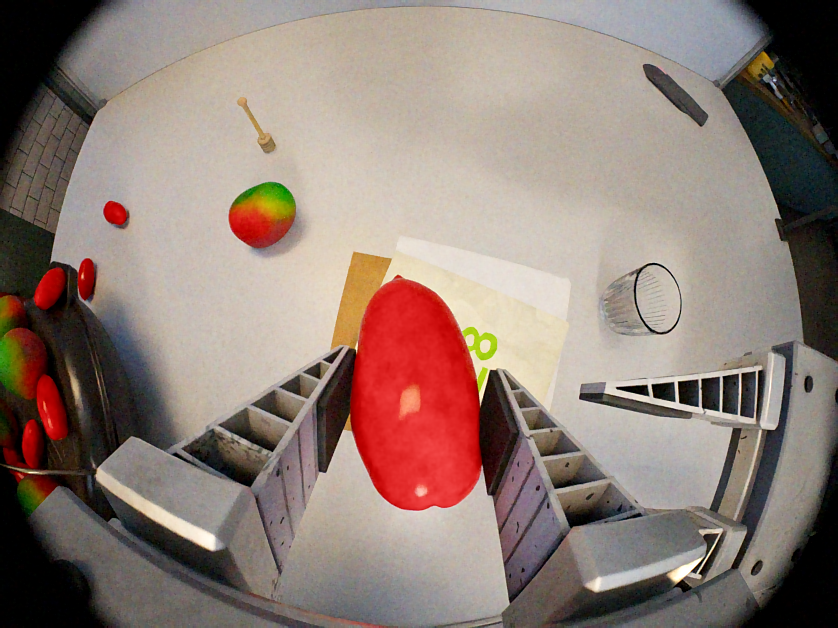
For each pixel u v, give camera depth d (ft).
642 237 1.325
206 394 1.117
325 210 1.246
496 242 1.268
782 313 1.376
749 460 0.205
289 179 1.257
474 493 1.132
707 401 0.233
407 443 0.239
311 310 1.191
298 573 1.030
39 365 0.482
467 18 1.485
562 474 0.191
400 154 1.299
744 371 0.210
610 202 1.337
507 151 1.333
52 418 0.464
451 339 0.283
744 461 0.214
